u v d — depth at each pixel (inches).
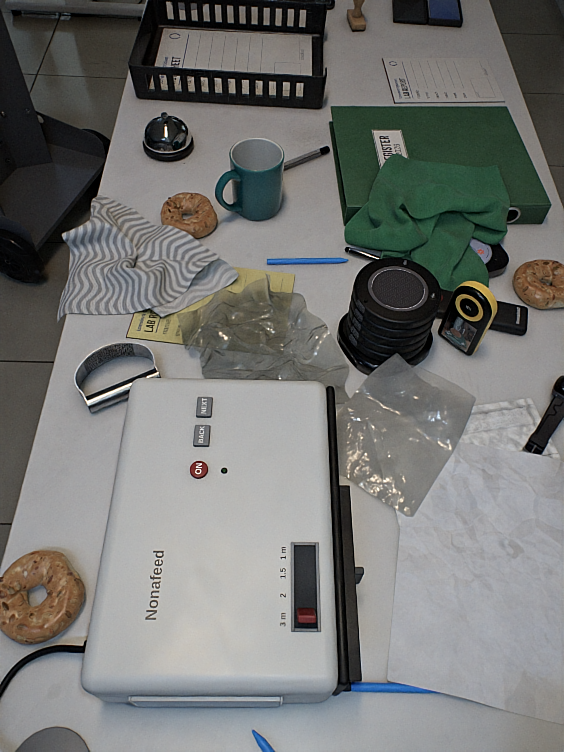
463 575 25.70
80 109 91.53
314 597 21.40
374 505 27.46
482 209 35.33
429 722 22.84
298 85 44.81
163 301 33.04
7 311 69.94
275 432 24.97
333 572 22.17
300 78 41.92
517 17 111.72
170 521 22.73
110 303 33.23
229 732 22.41
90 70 97.26
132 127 41.99
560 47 106.50
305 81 42.09
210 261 33.60
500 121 41.79
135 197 38.12
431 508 27.29
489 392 31.08
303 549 22.32
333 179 39.81
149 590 21.34
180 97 43.50
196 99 43.58
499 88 46.33
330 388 26.55
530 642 24.48
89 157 77.90
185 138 39.71
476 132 40.94
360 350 30.81
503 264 35.19
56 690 22.95
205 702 20.97
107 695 20.27
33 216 71.61
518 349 32.67
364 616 24.82
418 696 23.30
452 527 26.84
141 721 22.50
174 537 22.40
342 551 22.66
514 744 22.57
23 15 105.42
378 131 40.59
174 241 35.07
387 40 49.54
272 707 22.90
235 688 19.94
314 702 22.16
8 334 68.16
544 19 111.65
